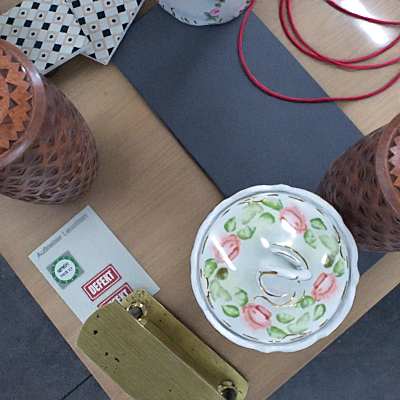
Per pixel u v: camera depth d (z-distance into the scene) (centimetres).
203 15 48.4
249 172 48.2
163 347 30.8
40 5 49.2
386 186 28.8
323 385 122.2
